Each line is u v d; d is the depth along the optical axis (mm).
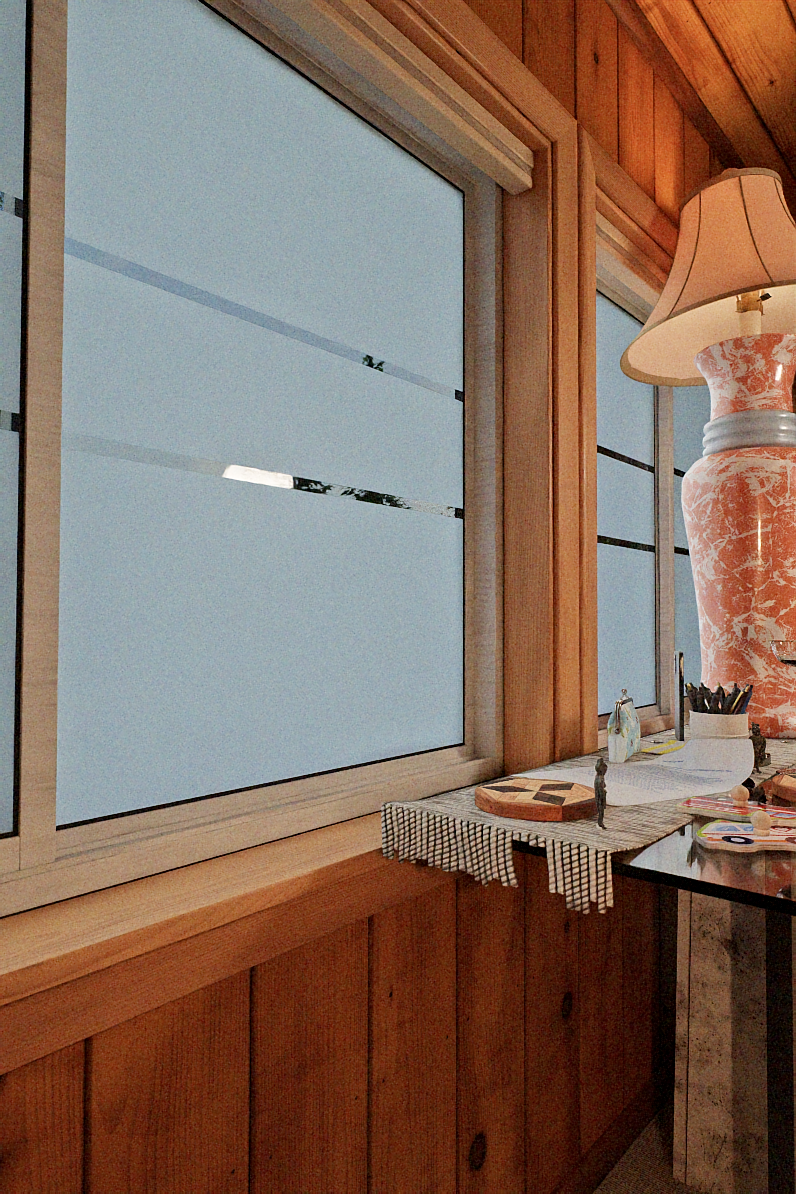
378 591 1149
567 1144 1274
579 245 1337
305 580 1036
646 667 1904
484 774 1270
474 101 1155
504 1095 1131
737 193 1505
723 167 1984
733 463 1467
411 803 891
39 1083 616
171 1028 709
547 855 734
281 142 1016
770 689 1456
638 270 1616
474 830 790
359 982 901
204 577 913
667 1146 1426
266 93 998
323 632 1060
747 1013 1272
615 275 1610
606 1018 1391
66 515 785
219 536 930
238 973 768
